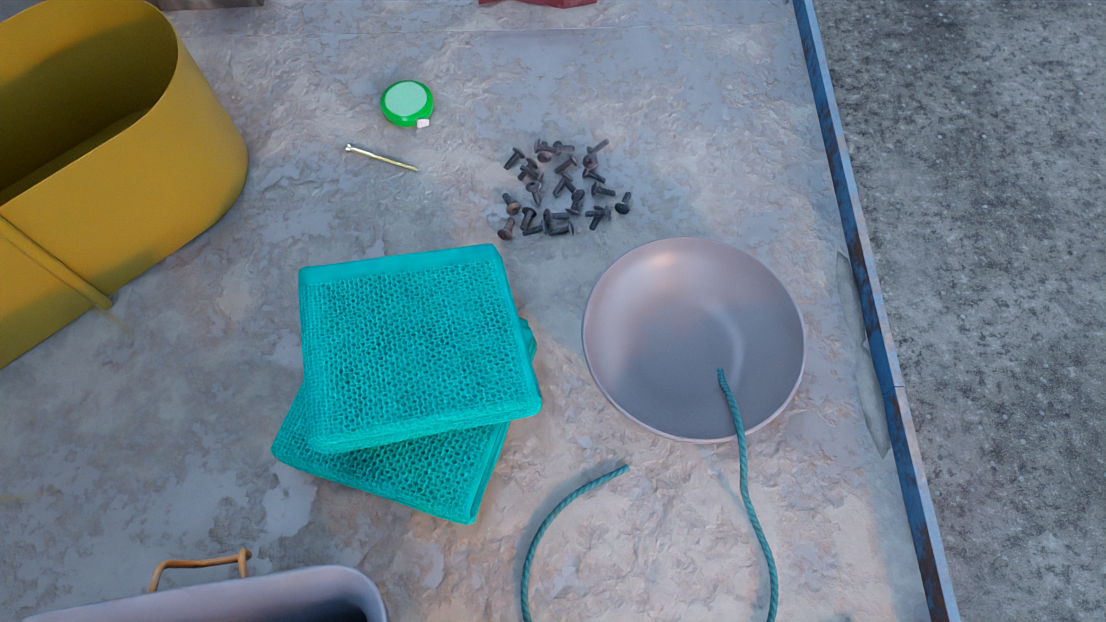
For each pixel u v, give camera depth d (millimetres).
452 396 489
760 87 698
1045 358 1428
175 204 590
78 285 564
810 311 598
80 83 632
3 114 605
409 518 532
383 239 632
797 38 724
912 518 521
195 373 581
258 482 544
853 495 536
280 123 686
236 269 621
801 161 662
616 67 711
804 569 514
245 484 544
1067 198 1583
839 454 548
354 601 394
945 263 1519
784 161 662
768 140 672
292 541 526
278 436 517
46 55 596
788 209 640
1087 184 1598
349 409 477
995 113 1682
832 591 508
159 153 546
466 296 542
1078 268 1511
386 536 527
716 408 548
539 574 515
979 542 1284
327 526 530
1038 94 1704
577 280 613
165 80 659
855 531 525
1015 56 1754
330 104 695
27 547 526
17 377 581
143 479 546
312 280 539
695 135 675
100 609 379
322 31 735
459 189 653
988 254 1527
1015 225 1556
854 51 1766
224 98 699
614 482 541
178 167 568
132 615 382
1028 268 1512
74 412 569
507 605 506
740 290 580
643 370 569
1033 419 1377
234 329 597
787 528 526
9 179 647
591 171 650
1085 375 1412
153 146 538
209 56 722
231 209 646
